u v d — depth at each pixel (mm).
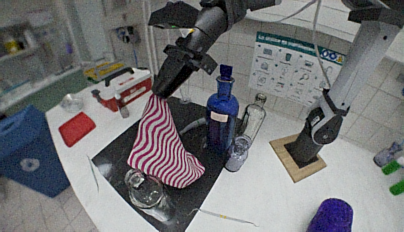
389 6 70
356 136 345
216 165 335
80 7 971
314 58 316
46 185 767
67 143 364
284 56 366
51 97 1195
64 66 1529
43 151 700
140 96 605
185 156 281
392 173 241
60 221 715
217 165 335
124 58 629
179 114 493
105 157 338
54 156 792
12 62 849
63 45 1352
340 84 191
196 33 190
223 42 447
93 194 253
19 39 801
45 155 721
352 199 221
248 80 486
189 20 136
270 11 276
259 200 263
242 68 471
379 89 234
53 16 1083
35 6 834
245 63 453
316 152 307
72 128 426
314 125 251
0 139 424
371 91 252
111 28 618
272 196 267
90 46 1301
